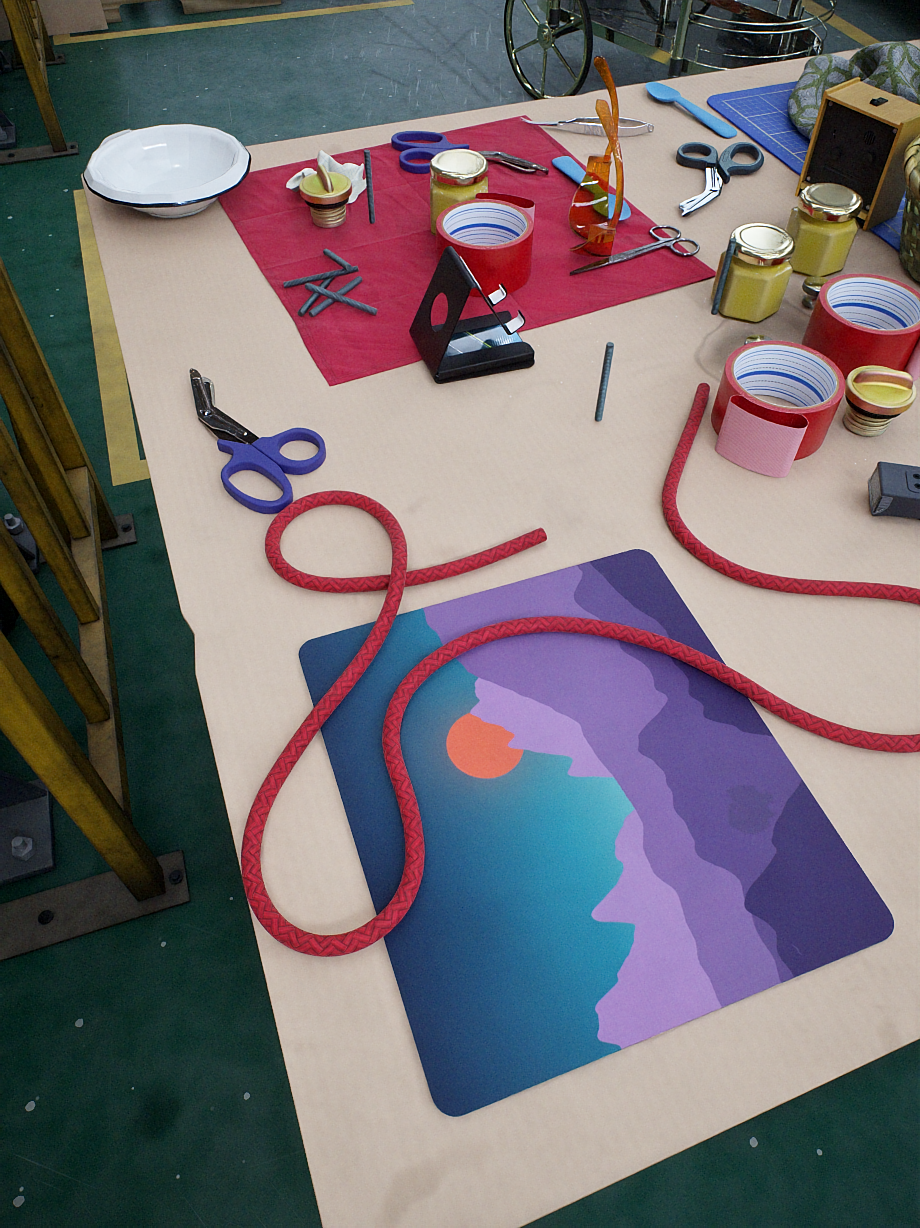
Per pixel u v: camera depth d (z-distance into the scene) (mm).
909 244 820
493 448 690
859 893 467
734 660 564
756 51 2553
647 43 2543
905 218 820
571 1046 420
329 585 589
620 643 569
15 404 1203
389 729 516
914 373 738
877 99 845
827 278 844
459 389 735
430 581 598
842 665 562
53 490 1329
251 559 616
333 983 440
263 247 871
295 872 476
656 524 639
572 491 660
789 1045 423
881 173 856
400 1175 390
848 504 653
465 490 660
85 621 1303
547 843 483
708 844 484
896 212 908
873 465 680
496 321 772
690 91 1112
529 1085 409
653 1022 427
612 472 673
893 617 587
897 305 757
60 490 1333
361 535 631
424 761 515
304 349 769
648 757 517
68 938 1201
